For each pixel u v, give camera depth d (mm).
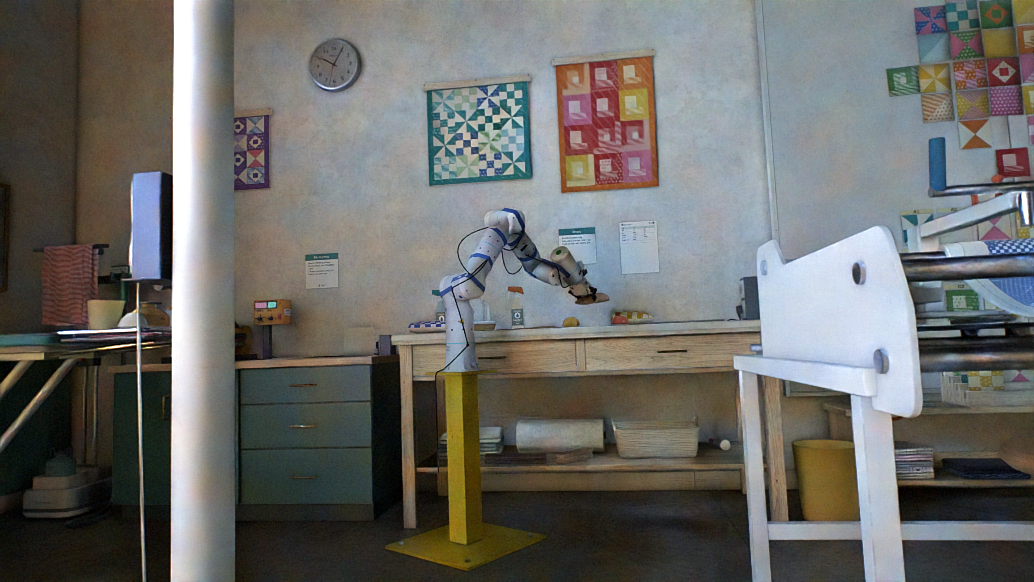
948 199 3415
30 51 3919
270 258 3984
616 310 3168
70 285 3583
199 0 1253
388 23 3994
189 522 1169
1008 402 3000
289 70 4063
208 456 1188
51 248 3631
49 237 3989
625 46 3774
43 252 3702
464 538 2663
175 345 1206
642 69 3736
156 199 1233
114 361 4078
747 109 3648
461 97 3877
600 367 2919
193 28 1246
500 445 3372
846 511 2742
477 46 3902
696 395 3568
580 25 3822
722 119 3664
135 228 1234
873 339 902
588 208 3731
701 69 3702
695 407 3563
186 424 1184
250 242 4010
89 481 3579
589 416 3640
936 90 3463
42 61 4001
